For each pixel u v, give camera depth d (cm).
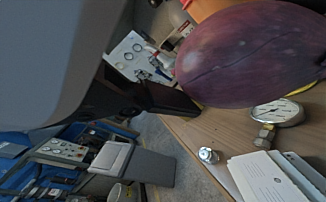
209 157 22.2
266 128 19.0
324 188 11.2
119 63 203.5
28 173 145.1
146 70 219.6
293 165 12.5
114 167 94.1
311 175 12.2
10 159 148.8
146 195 129.1
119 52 197.7
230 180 18.9
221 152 23.2
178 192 106.2
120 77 5.7
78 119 5.0
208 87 5.4
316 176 12.0
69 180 140.7
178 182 113.2
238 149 21.4
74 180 132.8
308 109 18.3
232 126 25.5
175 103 6.0
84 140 170.4
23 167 148.2
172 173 120.3
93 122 205.1
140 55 208.0
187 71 5.8
